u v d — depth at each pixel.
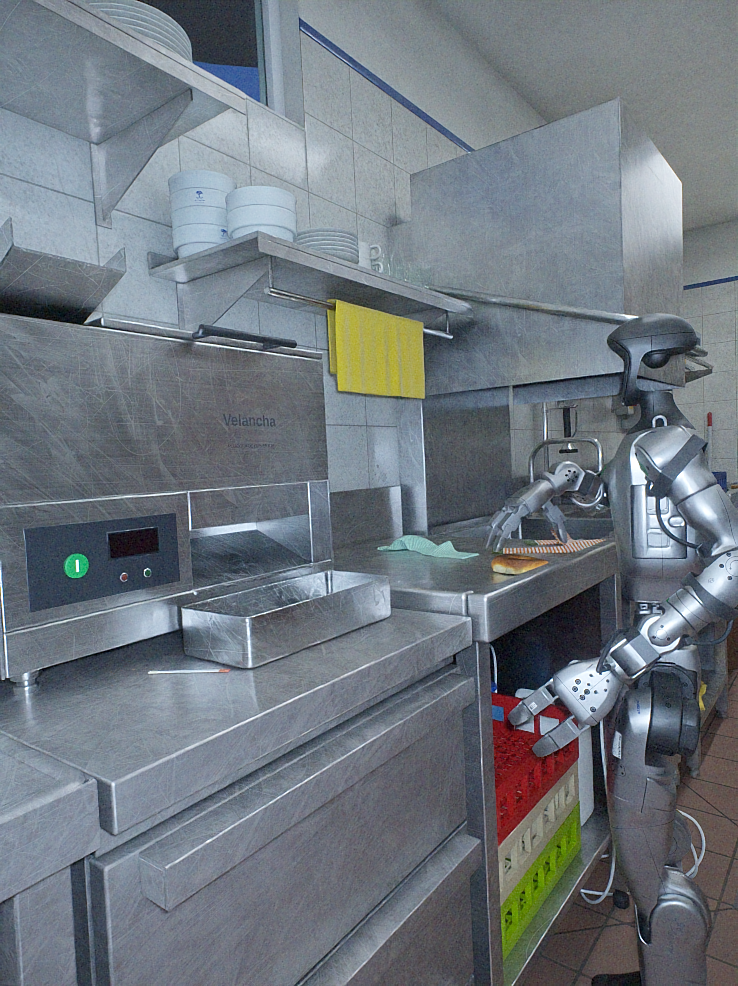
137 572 0.748
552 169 1.626
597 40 2.399
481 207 1.749
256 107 1.535
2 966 0.463
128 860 0.506
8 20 0.878
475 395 2.198
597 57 2.501
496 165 1.715
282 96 1.696
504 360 1.738
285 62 1.690
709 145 3.279
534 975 1.373
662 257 1.840
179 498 0.795
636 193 1.631
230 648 0.731
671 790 1.008
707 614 0.909
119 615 0.730
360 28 1.861
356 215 1.835
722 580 0.902
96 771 0.494
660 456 0.954
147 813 0.497
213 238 1.234
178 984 0.543
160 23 1.008
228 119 1.467
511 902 1.151
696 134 3.156
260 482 0.902
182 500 0.799
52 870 0.440
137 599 0.748
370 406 1.881
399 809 0.800
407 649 0.781
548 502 1.265
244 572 0.898
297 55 1.664
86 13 0.866
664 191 1.860
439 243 1.833
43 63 0.970
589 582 1.243
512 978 1.087
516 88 2.679
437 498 1.996
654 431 1.008
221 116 1.451
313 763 0.649
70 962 0.475
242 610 0.866
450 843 0.887
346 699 0.688
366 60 1.883
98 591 0.710
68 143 1.171
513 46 2.406
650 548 1.042
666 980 1.022
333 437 1.747
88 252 1.198
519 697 1.605
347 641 0.817
